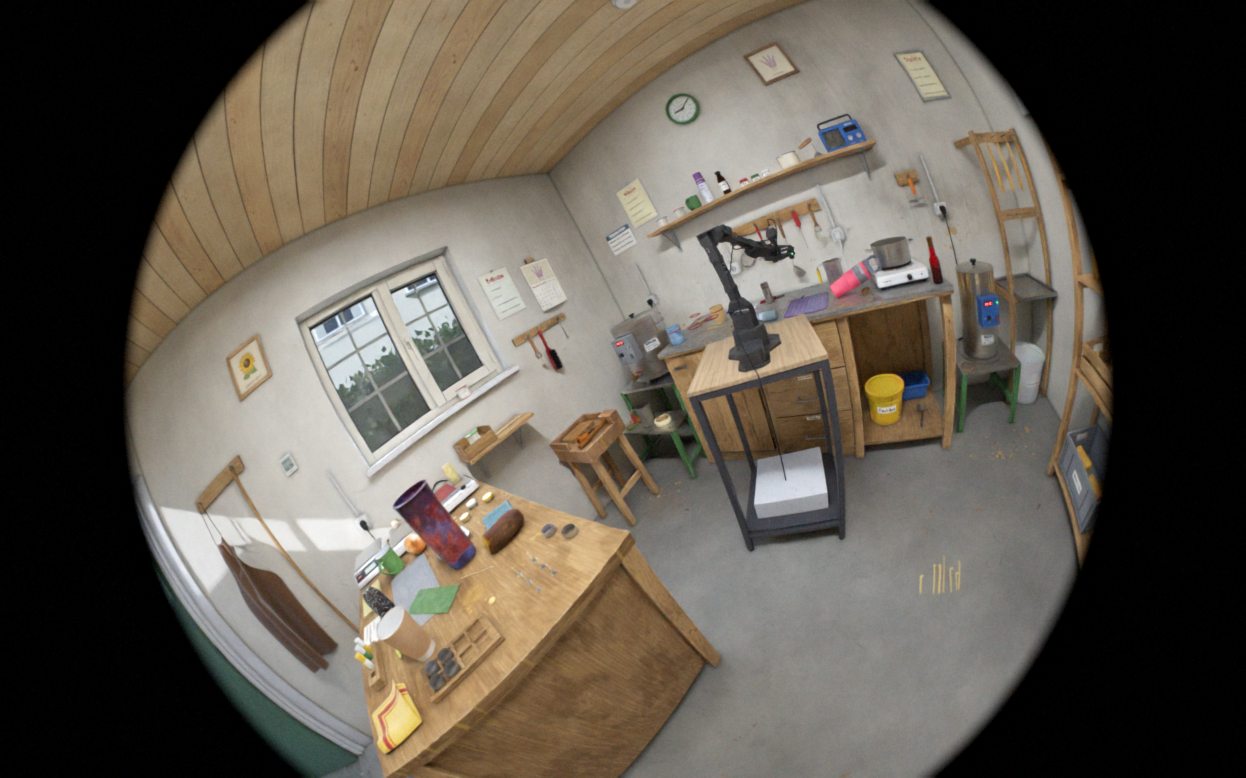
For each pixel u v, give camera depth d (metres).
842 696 0.435
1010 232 0.442
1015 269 0.509
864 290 1.031
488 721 0.302
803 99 0.905
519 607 0.496
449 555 0.671
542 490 1.803
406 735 0.199
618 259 2.240
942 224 0.792
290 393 0.860
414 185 1.268
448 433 1.453
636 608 0.599
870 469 1.185
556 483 1.880
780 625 0.826
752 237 1.585
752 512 1.269
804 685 0.556
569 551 0.606
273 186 0.452
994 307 0.571
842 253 1.298
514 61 0.748
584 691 0.456
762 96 1.022
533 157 1.749
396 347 1.377
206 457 0.421
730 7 0.582
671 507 1.805
